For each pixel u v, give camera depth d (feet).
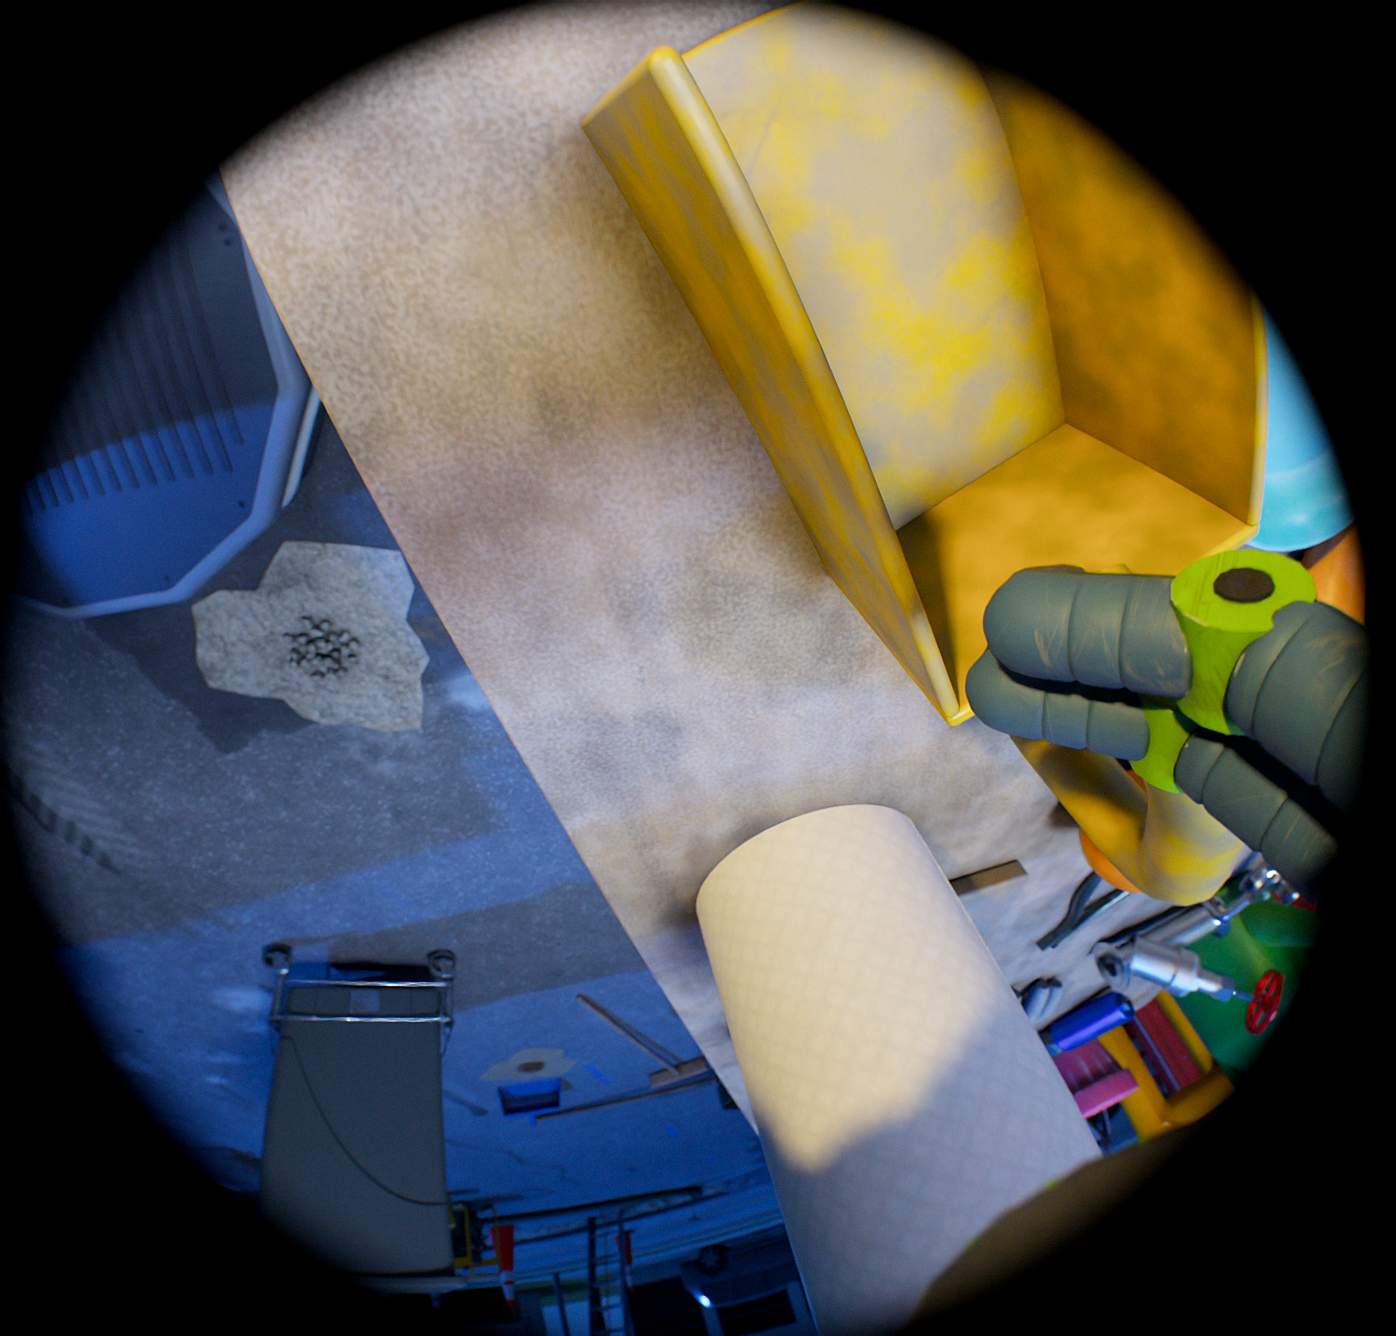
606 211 0.379
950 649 0.479
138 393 1.686
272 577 3.060
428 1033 5.137
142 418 1.738
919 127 0.365
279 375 1.799
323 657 3.437
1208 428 0.381
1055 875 1.329
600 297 0.414
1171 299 0.341
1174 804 0.396
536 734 0.669
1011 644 0.235
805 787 0.855
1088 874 1.391
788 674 0.701
